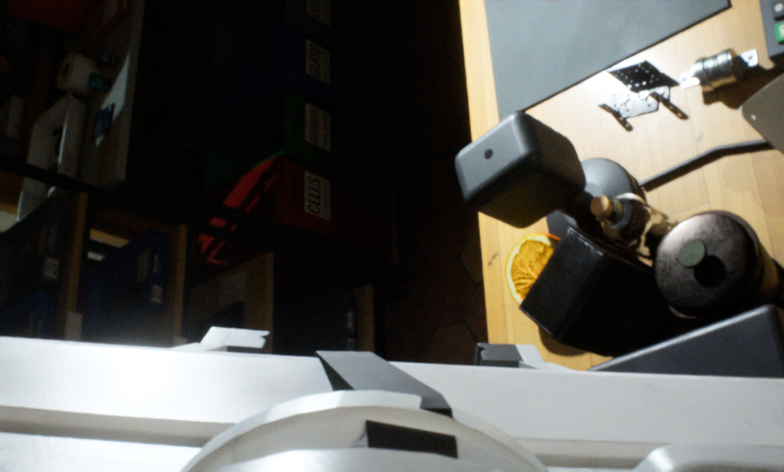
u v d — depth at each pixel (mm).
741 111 578
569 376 162
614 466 130
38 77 2109
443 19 2463
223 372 154
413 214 2338
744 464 100
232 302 2011
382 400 107
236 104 2285
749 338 500
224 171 2372
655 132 733
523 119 651
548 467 129
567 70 818
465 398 148
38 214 1722
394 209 2303
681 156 709
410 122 2447
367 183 2283
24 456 115
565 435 135
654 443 133
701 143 698
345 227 2160
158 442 129
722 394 156
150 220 2220
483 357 203
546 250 735
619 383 160
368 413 104
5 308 1733
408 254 2310
